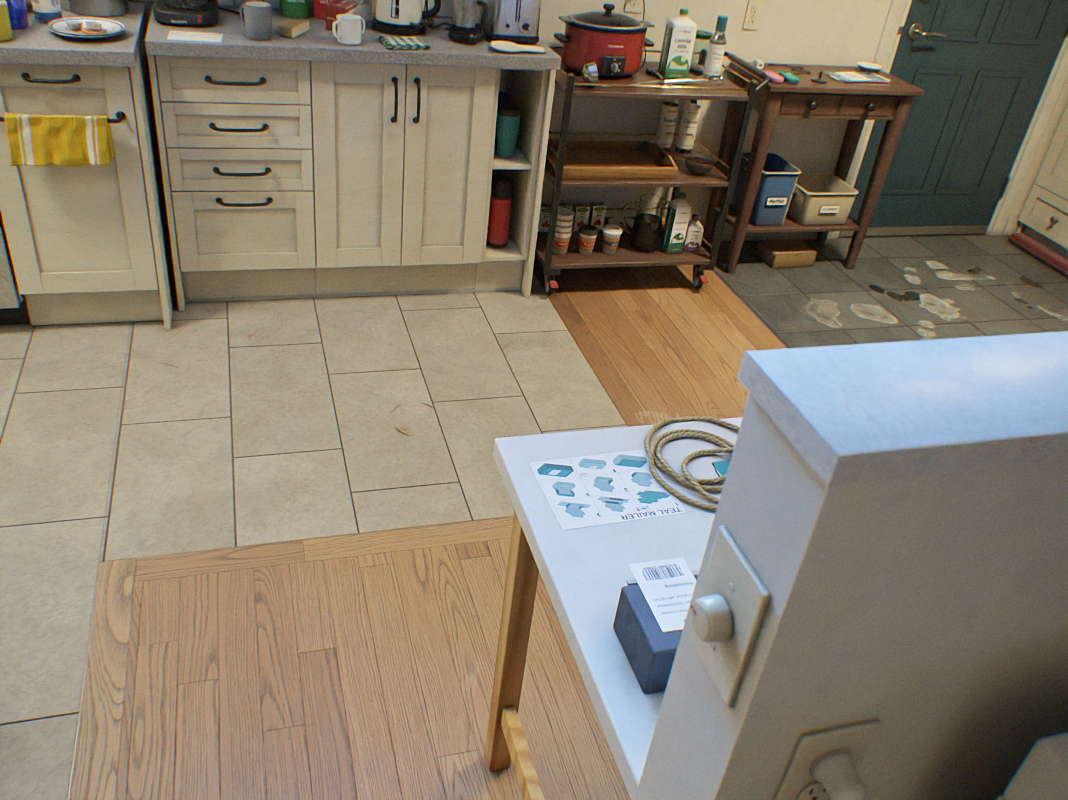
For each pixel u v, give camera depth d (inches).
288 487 98.03
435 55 114.69
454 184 127.00
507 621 63.33
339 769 71.24
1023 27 159.69
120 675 76.21
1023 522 24.04
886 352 24.28
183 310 125.92
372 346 123.67
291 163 119.10
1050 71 166.55
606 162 138.74
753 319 142.35
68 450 99.20
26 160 102.94
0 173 105.10
